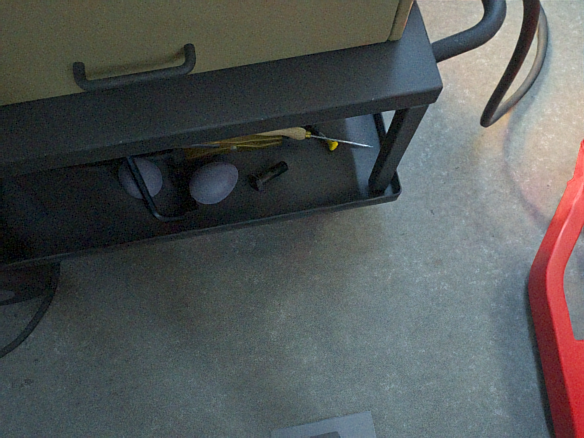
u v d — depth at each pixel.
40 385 0.855
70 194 0.788
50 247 0.763
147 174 0.734
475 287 0.894
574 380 0.765
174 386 0.852
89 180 0.795
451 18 1.062
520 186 0.949
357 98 0.494
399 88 0.497
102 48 0.435
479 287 0.894
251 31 0.449
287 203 0.779
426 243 0.919
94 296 0.898
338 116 0.514
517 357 0.858
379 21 0.469
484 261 0.908
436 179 0.955
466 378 0.849
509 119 0.990
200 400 0.844
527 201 0.940
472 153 0.970
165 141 0.497
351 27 0.470
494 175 0.956
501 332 0.870
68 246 0.764
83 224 0.774
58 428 0.835
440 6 1.071
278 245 0.922
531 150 0.970
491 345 0.864
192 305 0.891
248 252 0.918
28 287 0.802
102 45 0.431
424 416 0.832
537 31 1.049
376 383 0.849
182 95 0.498
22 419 0.839
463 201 0.942
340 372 0.855
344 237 0.924
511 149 0.971
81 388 0.853
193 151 0.791
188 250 0.921
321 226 0.931
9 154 0.482
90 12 0.392
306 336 0.873
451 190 0.948
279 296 0.894
